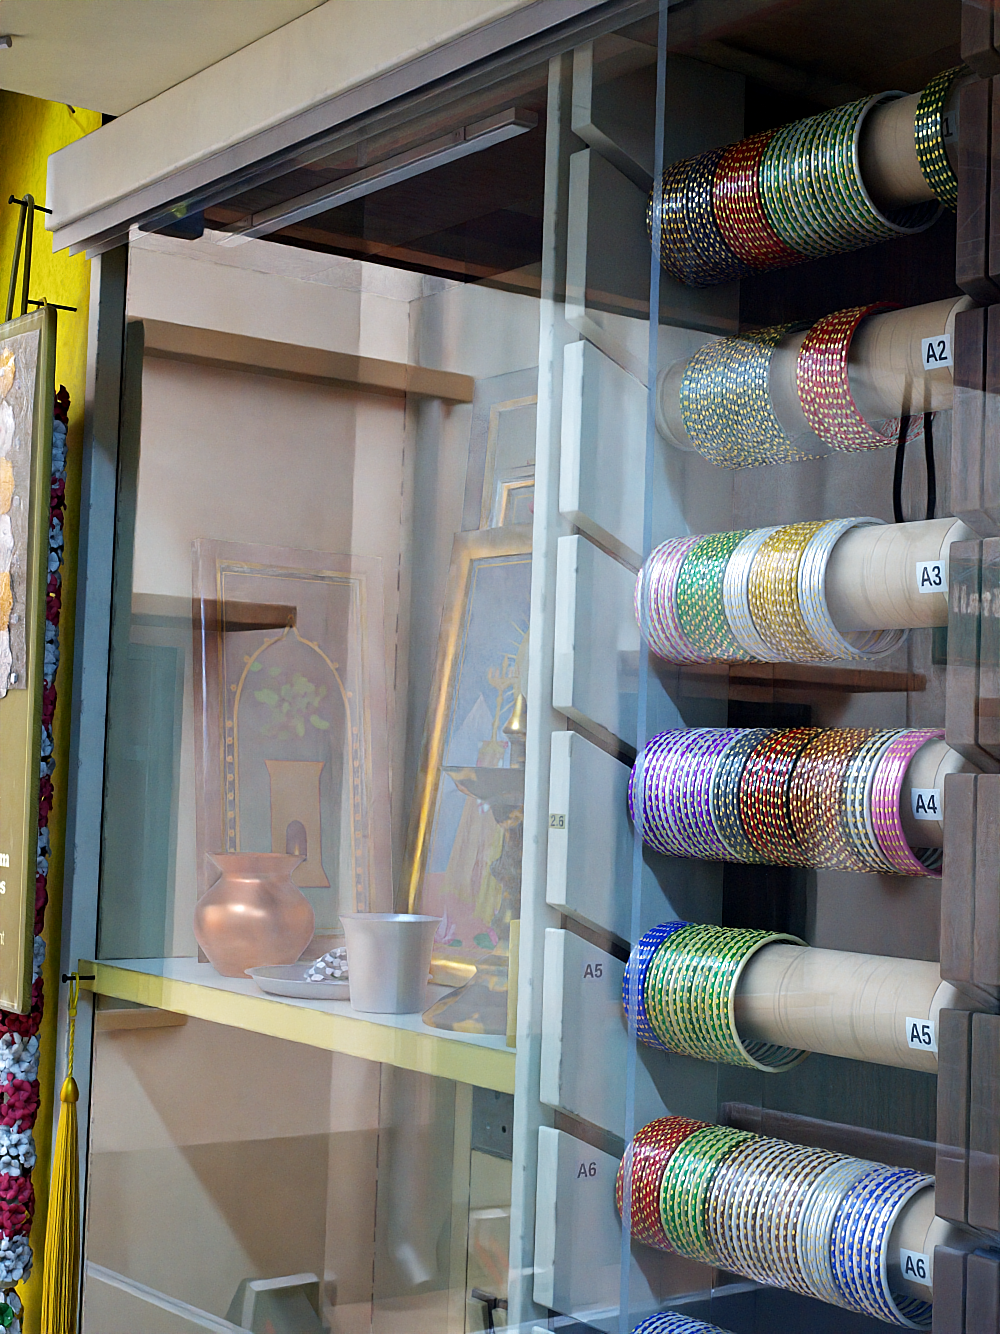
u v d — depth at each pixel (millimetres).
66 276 1531
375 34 1110
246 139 1237
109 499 1473
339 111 1148
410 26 1082
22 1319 1454
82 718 1457
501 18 1024
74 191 1425
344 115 1144
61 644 1500
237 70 1238
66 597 1497
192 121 1283
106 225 1393
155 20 1197
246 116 1225
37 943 1452
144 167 1336
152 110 1331
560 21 984
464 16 1041
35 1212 1479
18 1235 1440
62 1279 1398
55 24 1209
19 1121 1443
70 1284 1399
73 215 1426
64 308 1507
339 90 1143
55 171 1454
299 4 1164
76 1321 1409
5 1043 1442
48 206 1460
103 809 1466
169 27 1208
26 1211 1492
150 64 1272
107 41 1234
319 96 1157
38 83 1315
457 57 1054
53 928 1482
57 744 1495
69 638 1489
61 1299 1397
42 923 1458
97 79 1304
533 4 1003
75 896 1451
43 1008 1488
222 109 1251
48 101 1578
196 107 1280
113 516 1475
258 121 1213
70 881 1454
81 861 1454
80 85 1316
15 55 1264
